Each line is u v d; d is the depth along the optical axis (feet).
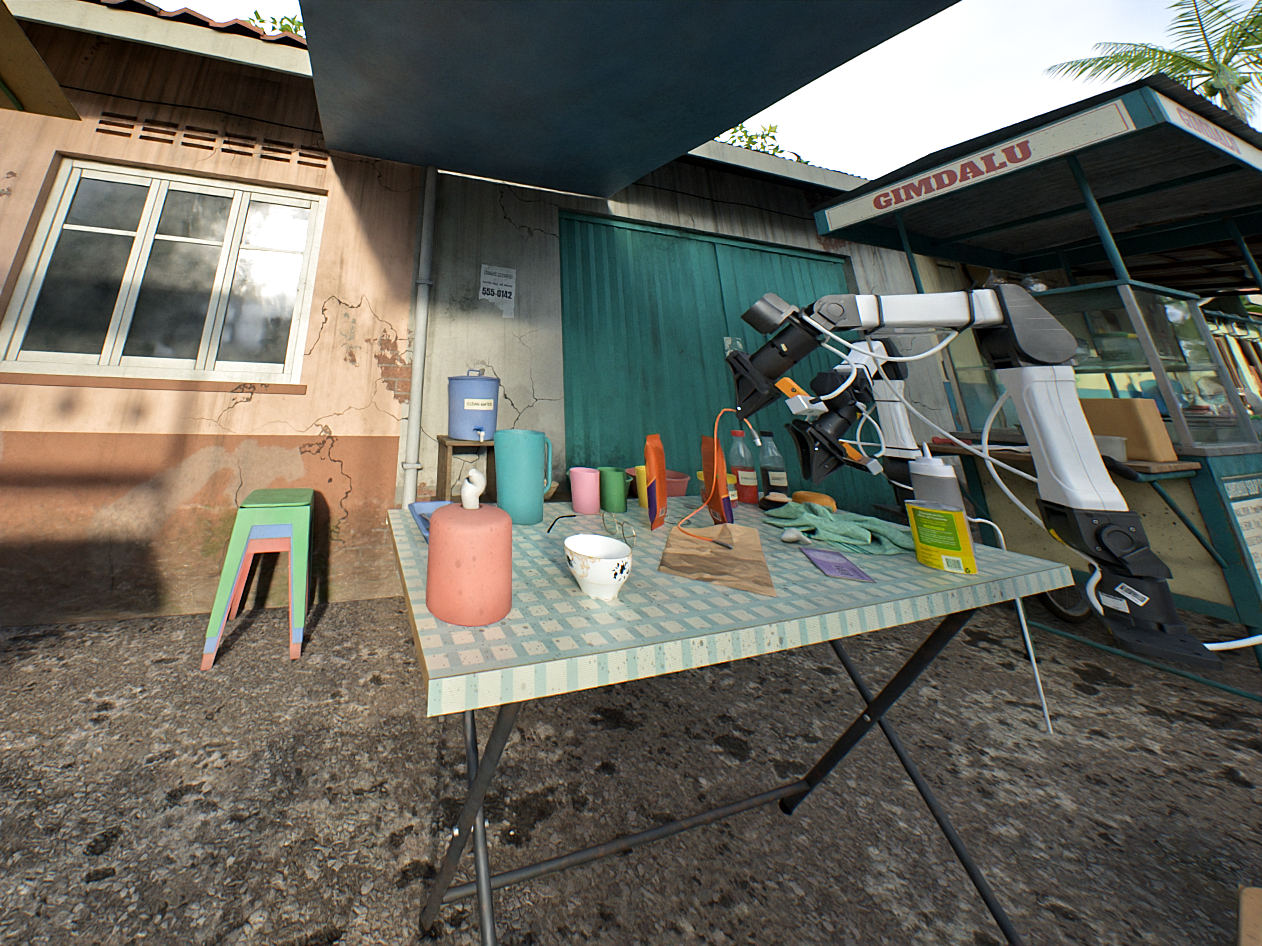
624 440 8.486
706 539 2.628
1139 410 4.134
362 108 6.370
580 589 1.944
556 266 8.890
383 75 5.396
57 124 6.843
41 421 5.737
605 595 1.841
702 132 6.460
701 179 10.922
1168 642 1.463
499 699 1.335
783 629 1.686
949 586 2.034
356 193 8.045
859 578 2.097
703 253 10.553
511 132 6.440
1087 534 1.688
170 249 7.081
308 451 6.595
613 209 9.775
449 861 2.031
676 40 4.337
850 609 1.808
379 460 6.856
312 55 5.345
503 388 7.815
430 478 7.016
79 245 6.700
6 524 5.326
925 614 1.913
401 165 8.493
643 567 2.216
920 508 2.342
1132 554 1.598
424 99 5.788
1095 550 1.667
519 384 7.927
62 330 6.323
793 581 2.078
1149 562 1.582
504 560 1.732
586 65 4.701
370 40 4.824
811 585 2.035
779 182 11.775
